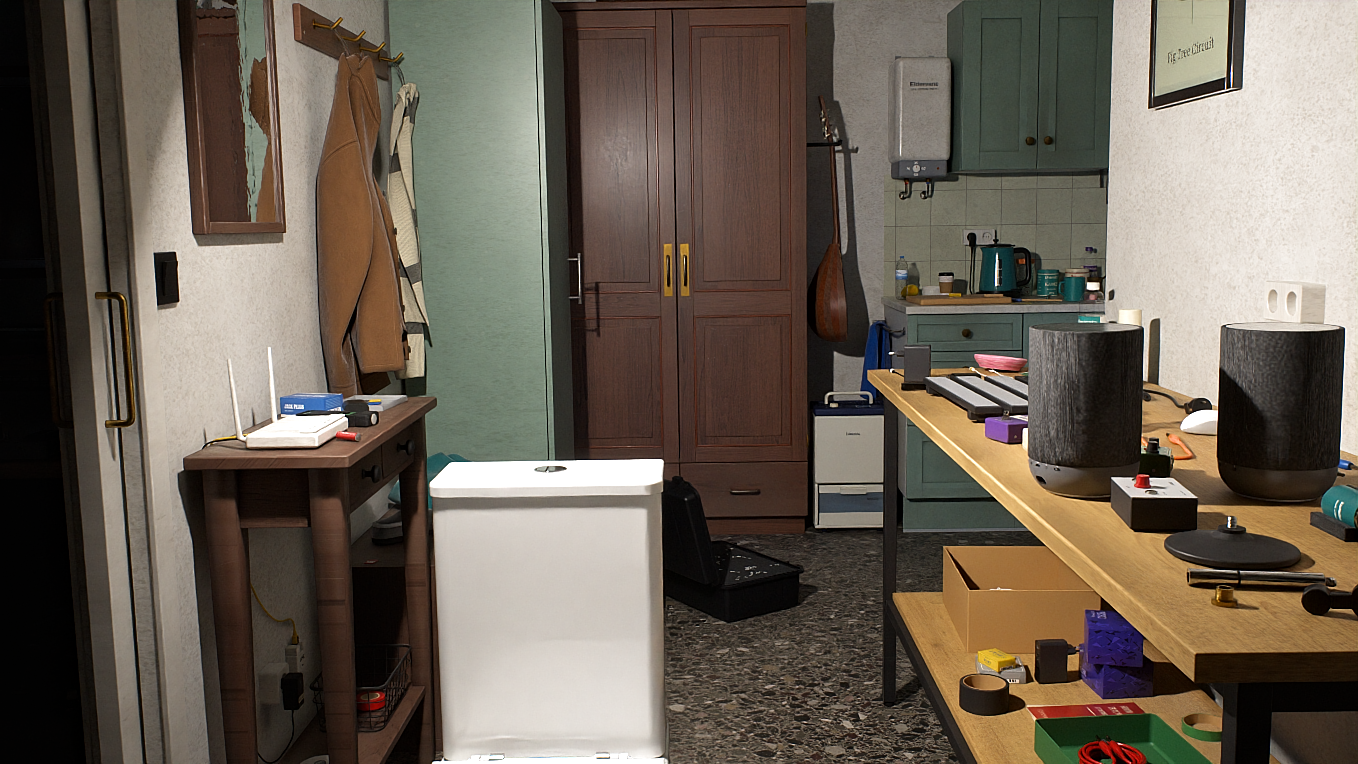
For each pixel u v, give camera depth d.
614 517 1.828
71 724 2.093
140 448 1.925
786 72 4.540
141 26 1.939
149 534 1.940
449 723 1.871
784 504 4.741
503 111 3.474
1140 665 2.321
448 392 3.579
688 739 2.905
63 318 1.900
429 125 3.481
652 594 1.845
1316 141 1.985
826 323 4.798
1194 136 2.472
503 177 3.498
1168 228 2.615
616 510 1.827
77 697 2.187
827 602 3.932
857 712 3.049
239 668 2.103
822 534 4.787
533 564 1.837
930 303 4.675
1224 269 2.339
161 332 1.996
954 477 4.715
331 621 2.090
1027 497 1.602
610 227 4.612
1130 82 2.832
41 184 1.870
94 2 1.838
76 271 1.832
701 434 4.717
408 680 2.837
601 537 1.832
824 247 5.205
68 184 1.816
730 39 4.520
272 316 2.515
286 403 2.434
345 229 2.726
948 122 4.913
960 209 5.176
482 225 3.516
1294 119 2.057
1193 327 2.490
